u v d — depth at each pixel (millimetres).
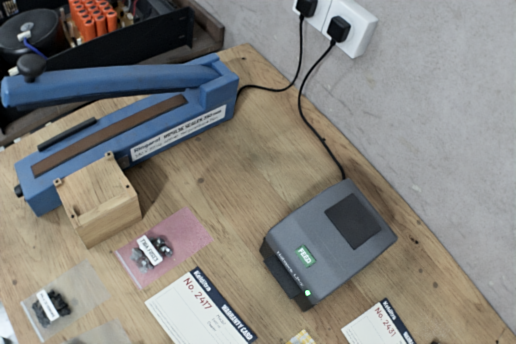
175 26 926
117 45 846
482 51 470
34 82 428
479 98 514
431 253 690
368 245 533
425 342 583
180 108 686
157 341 525
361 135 790
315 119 832
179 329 540
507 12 408
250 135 775
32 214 594
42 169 562
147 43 909
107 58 856
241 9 917
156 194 666
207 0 1022
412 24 556
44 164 568
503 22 419
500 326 615
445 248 715
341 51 722
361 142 800
